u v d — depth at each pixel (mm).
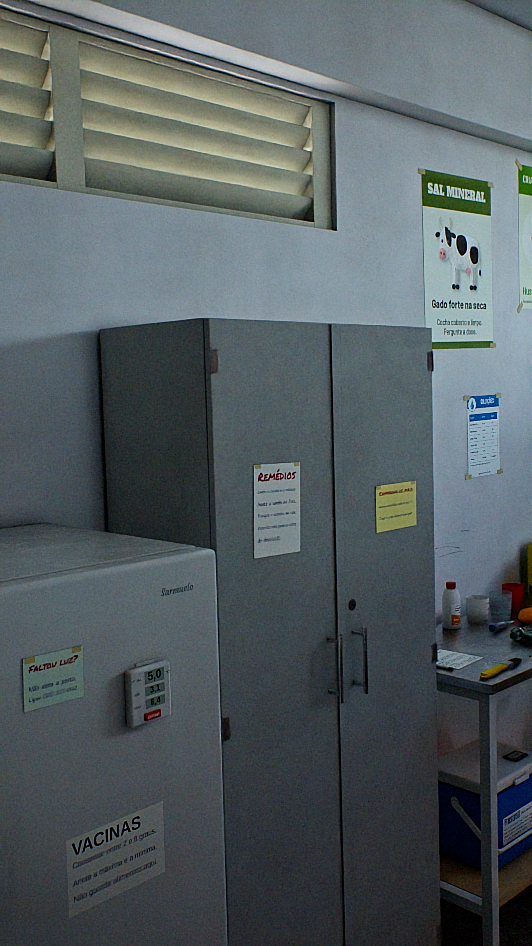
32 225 2151
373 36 2806
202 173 2569
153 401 2137
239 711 2090
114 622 1598
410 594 2516
